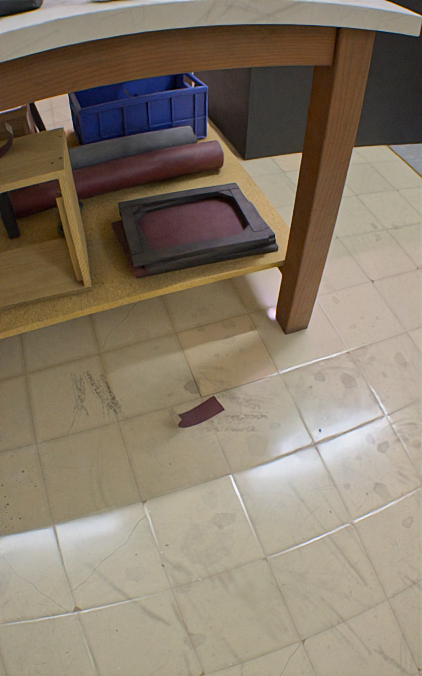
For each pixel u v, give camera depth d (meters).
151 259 0.966
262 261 1.064
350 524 0.890
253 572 0.833
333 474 0.961
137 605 0.787
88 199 1.211
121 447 0.998
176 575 0.829
